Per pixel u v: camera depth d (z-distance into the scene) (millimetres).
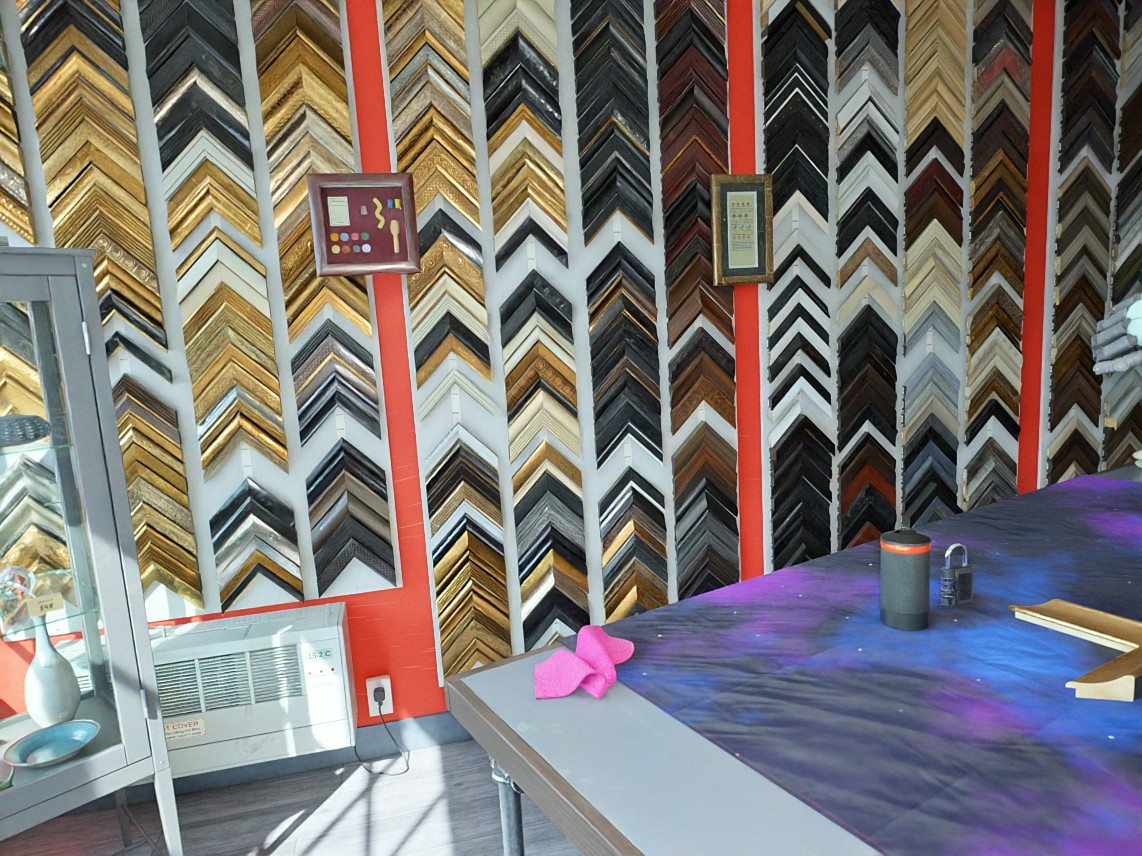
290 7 1958
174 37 1884
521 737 806
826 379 2506
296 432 2115
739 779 711
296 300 2045
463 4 2039
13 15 1824
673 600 2478
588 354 2293
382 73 2046
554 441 2304
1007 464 2715
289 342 2062
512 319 2208
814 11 2277
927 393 2587
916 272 2511
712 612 1108
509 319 2207
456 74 2068
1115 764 696
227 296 2004
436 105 2063
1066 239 2639
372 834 1956
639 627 1070
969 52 2471
